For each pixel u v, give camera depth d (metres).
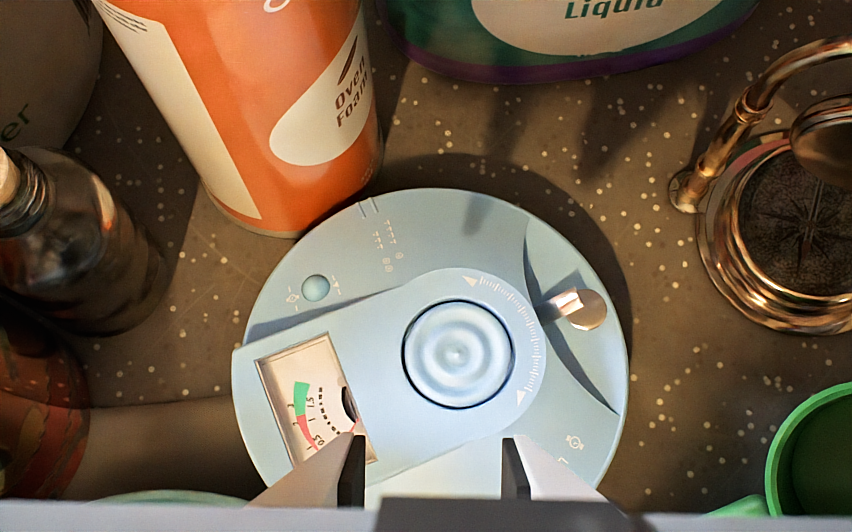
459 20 0.308
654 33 0.322
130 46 0.225
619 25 0.312
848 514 0.311
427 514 0.059
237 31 0.208
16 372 0.267
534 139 0.348
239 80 0.228
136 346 0.332
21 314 0.293
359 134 0.297
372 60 0.355
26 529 0.058
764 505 0.285
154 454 0.322
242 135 0.257
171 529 0.059
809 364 0.329
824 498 0.314
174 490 0.296
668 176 0.344
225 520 0.060
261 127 0.254
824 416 0.315
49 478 0.302
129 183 0.345
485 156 0.347
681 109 0.350
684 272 0.336
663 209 0.341
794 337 0.331
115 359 0.331
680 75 0.353
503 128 0.349
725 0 0.314
